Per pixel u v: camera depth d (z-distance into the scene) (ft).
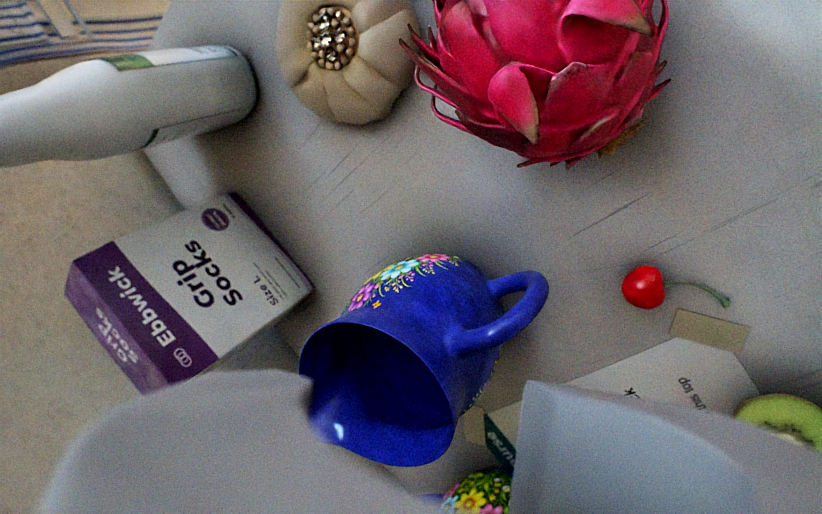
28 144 0.770
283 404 0.189
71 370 1.119
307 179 1.194
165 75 0.915
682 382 0.954
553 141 0.633
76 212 1.296
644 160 0.817
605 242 0.912
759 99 0.694
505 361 1.146
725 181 0.768
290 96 1.110
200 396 0.200
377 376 1.051
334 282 1.305
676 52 0.724
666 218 0.840
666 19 0.599
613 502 0.229
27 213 1.195
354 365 1.018
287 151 1.186
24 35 1.127
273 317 1.202
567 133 0.621
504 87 0.563
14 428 0.975
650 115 0.783
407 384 1.069
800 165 0.703
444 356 0.769
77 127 0.808
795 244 0.752
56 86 0.784
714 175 0.773
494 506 1.121
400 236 1.134
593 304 0.977
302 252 1.314
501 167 0.946
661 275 0.850
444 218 1.056
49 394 1.060
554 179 0.907
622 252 0.904
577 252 0.947
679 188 0.809
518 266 1.021
